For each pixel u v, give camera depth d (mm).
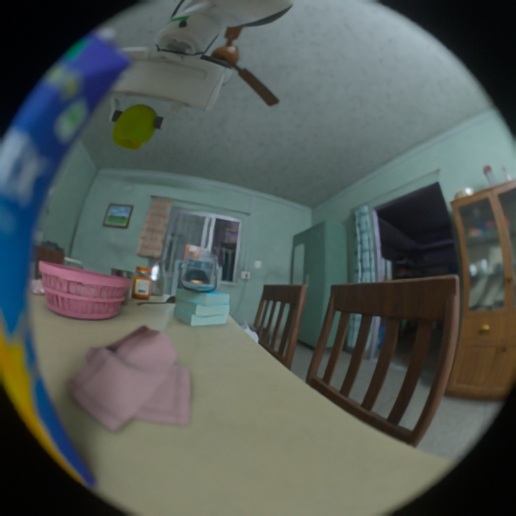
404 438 105
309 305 2346
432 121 712
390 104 841
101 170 1956
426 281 214
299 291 632
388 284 304
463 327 534
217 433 66
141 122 132
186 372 129
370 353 1638
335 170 2139
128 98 899
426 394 607
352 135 1440
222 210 2714
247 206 2885
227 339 275
